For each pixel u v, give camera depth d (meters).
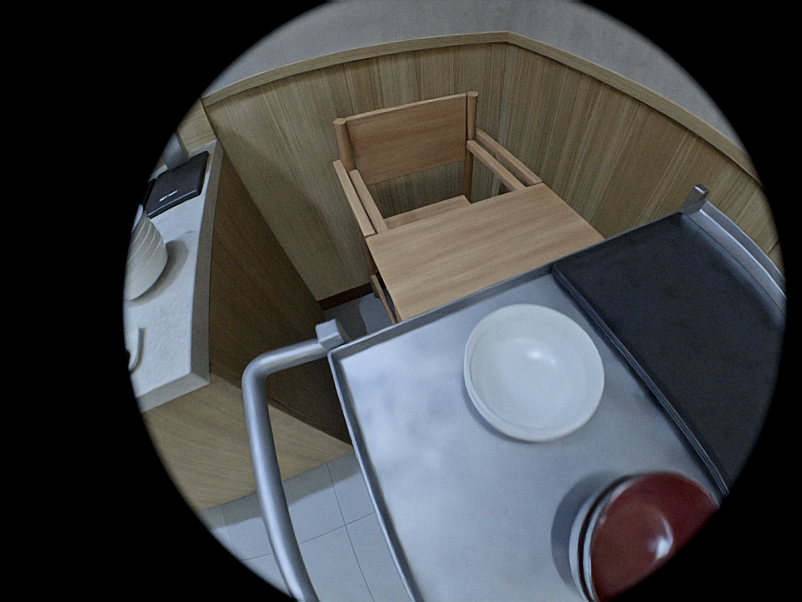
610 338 0.313
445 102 0.735
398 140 0.763
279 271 0.870
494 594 0.202
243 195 0.755
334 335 0.290
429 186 1.116
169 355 0.315
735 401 0.272
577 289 0.350
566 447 0.267
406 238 0.591
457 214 0.633
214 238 0.495
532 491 0.246
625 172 0.660
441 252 0.569
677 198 0.567
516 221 0.621
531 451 0.266
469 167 0.958
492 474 0.255
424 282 0.528
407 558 0.217
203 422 0.429
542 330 0.281
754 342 0.312
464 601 0.199
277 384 0.547
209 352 0.363
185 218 0.465
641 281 0.364
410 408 0.288
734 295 0.353
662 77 0.474
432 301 0.504
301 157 0.819
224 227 0.558
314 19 0.559
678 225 0.426
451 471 0.256
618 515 0.207
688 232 0.418
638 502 0.208
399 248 0.576
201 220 0.462
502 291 0.366
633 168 0.636
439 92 0.853
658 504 0.203
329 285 1.272
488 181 1.229
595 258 0.381
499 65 0.858
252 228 0.746
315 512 0.915
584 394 0.241
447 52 0.766
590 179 0.768
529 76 0.800
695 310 0.339
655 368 0.297
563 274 0.363
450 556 0.219
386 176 0.831
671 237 0.413
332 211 1.009
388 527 0.220
